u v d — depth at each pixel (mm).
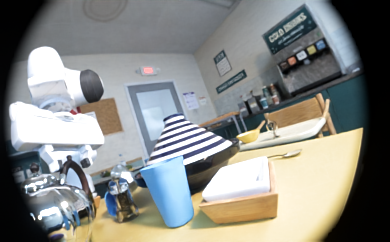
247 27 2586
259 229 163
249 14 2497
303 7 1447
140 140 2592
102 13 1915
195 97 3466
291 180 246
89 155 330
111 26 2187
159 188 230
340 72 1331
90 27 2050
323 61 1577
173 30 2773
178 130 420
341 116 1356
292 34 1617
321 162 259
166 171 231
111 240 245
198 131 421
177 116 458
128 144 2493
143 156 2555
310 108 853
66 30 1918
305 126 624
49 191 180
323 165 245
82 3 1656
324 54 1551
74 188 222
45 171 1663
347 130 1327
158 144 425
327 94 1426
